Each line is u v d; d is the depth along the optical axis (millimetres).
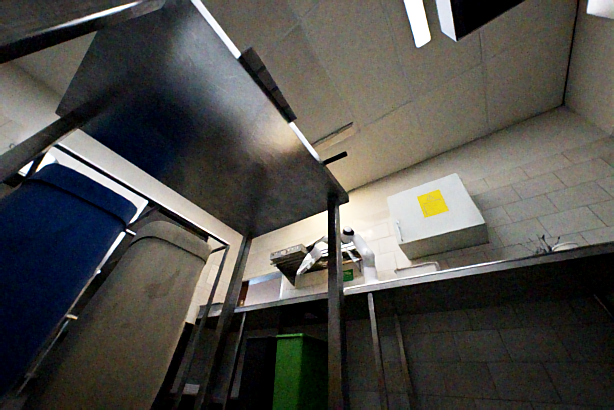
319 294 1880
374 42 1992
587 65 1855
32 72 2387
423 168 2855
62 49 2200
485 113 2403
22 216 699
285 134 694
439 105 2371
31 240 694
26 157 560
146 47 539
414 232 2066
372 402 1815
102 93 633
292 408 1565
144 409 787
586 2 1663
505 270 1266
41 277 683
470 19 1560
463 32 1481
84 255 788
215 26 513
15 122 2186
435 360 1736
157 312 904
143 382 795
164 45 533
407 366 1758
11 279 637
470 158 2548
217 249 1287
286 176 828
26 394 3023
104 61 569
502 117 2424
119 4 354
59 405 643
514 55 1997
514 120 2440
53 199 772
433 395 1635
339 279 668
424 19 1804
